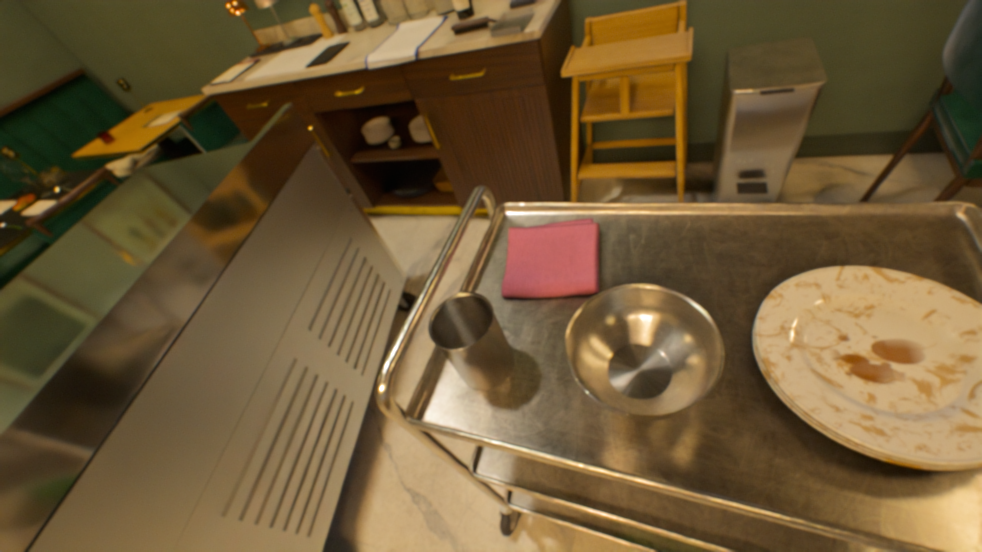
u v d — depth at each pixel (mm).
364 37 1830
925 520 403
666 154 2080
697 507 719
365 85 1717
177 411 810
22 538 585
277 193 1134
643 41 1417
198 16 2272
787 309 544
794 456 465
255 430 980
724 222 716
